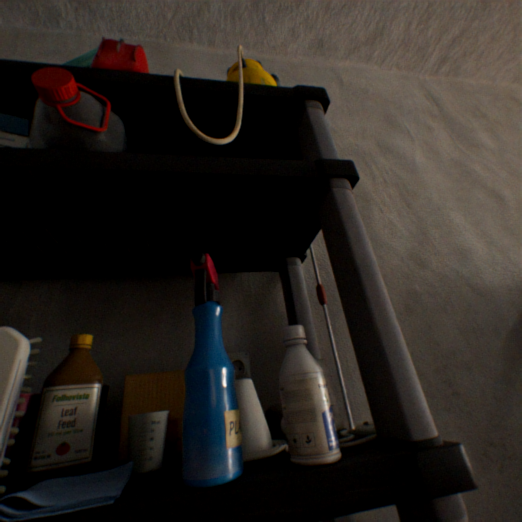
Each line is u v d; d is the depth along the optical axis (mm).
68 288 748
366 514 613
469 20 1431
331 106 1353
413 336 840
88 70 529
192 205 551
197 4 1248
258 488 270
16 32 1240
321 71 1487
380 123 1353
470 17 1420
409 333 841
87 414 435
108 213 567
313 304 841
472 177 1261
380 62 1565
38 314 704
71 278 762
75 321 710
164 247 684
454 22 1430
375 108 1406
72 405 429
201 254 361
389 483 290
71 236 599
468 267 1000
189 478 269
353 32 1418
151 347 709
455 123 1464
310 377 330
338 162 507
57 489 287
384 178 1161
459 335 864
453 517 285
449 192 1191
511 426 759
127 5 1223
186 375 320
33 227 535
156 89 581
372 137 1285
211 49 1401
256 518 260
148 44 1341
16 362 304
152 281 791
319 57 1502
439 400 761
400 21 1400
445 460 302
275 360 740
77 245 650
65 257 690
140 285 779
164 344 718
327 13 1337
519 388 814
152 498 256
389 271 939
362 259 425
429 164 1263
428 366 801
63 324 704
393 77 1600
